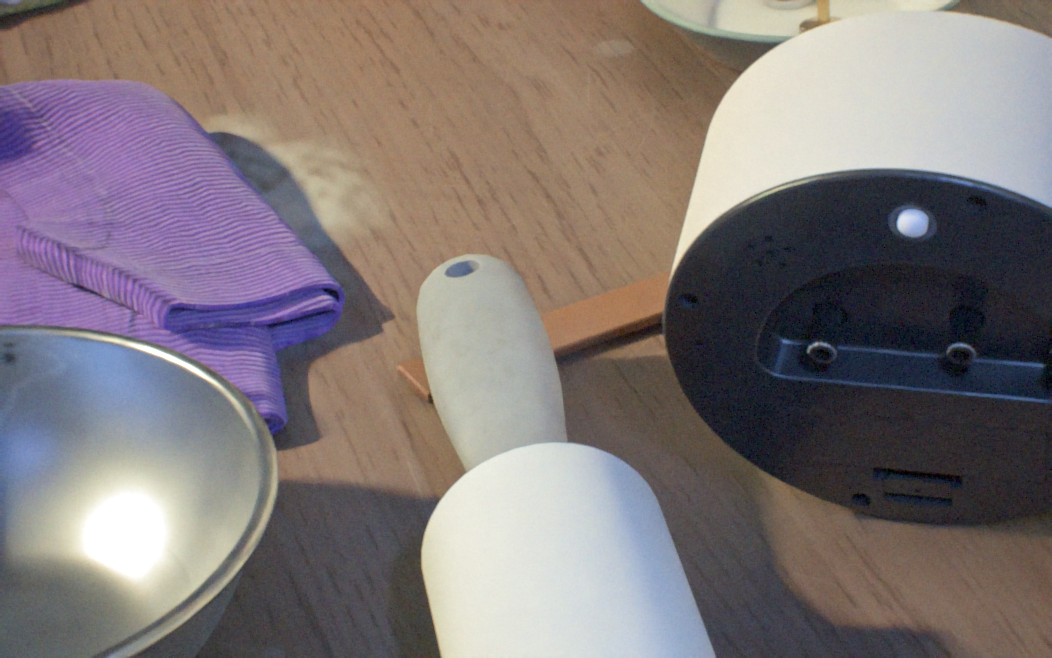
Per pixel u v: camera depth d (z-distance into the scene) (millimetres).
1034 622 551
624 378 651
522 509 513
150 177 717
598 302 676
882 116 521
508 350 595
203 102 814
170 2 889
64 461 603
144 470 593
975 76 526
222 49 850
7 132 733
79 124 742
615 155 760
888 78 528
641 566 498
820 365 561
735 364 561
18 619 578
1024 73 528
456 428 582
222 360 653
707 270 541
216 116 804
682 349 561
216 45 853
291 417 647
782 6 823
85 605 581
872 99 525
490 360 592
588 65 817
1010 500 573
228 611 577
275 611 576
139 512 591
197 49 851
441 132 782
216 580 508
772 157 529
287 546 597
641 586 491
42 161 731
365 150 775
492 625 490
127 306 663
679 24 781
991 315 545
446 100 802
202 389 579
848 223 521
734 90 565
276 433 641
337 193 752
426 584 535
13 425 606
